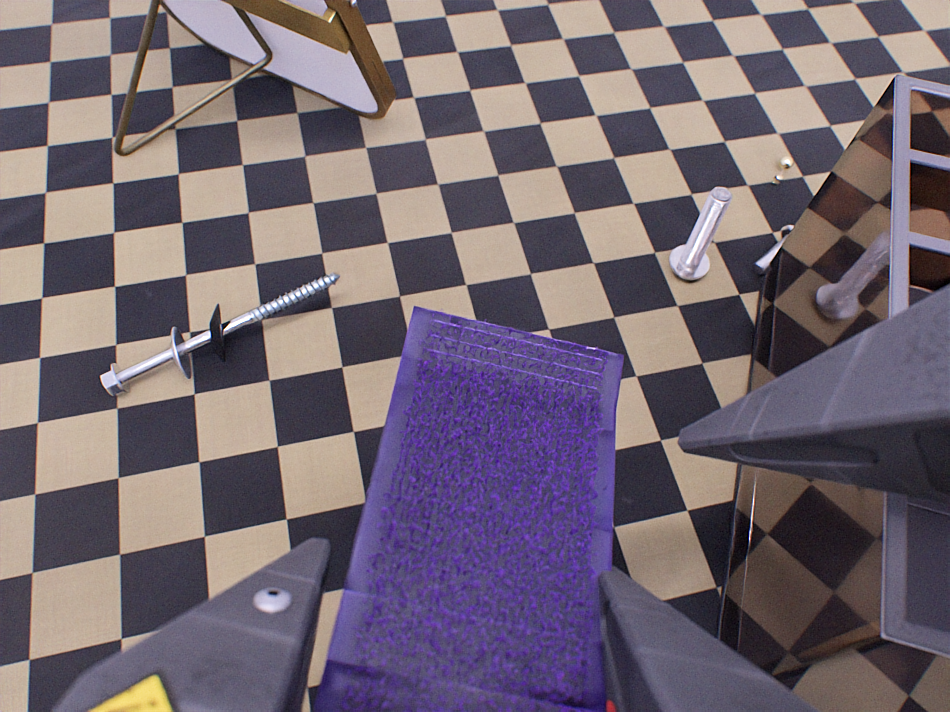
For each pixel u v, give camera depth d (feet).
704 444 0.498
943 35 1.297
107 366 0.923
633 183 1.104
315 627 0.444
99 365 0.924
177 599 0.797
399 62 1.203
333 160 1.099
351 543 0.834
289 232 1.033
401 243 1.033
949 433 0.401
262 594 0.403
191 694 0.322
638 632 0.423
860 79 1.234
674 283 1.022
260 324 0.962
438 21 1.255
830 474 0.471
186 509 0.843
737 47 1.258
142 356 0.932
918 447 0.419
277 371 0.931
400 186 1.081
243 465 0.871
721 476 0.891
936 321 0.421
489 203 1.074
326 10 0.860
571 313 0.991
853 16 1.310
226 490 0.856
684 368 0.959
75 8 1.229
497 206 1.072
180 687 0.326
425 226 1.049
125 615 0.787
